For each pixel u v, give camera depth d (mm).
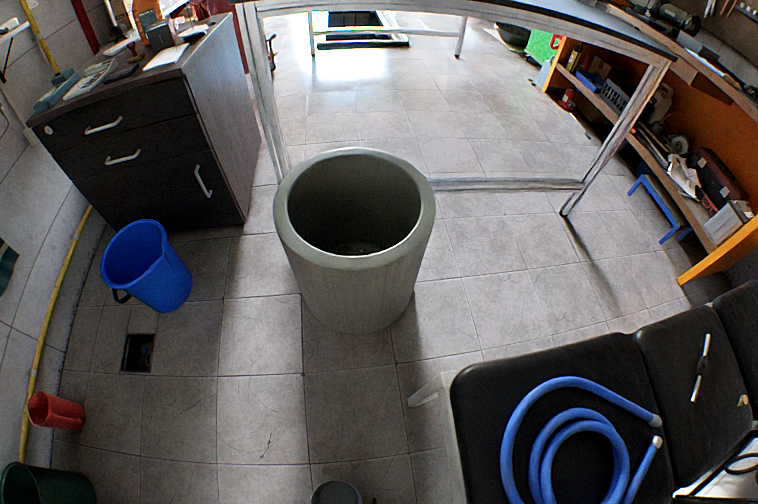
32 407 568
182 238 1161
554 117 1839
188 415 797
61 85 579
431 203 727
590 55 1775
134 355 938
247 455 754
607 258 1198
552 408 420
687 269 1187
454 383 462
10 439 467
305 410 846
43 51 630
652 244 1263
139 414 772
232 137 1011
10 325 588
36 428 591
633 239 1271
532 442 392
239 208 1088
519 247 1204
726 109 1000
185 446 742
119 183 839
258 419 817
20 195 660
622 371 449
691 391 421
